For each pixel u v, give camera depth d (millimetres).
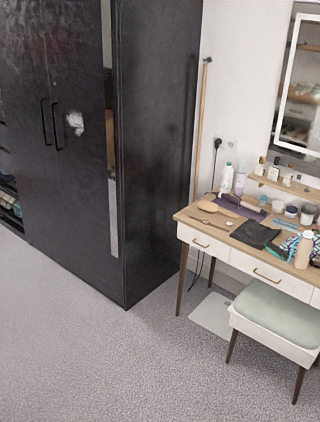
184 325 2547
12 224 3290
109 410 2079
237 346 2420
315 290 1801
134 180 2205
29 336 2458
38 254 3095
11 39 2260
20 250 3132
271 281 1895
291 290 1887
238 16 2021
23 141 2596
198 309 2626
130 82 1918
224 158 2409
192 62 2209
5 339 2437
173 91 2178
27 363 2302
